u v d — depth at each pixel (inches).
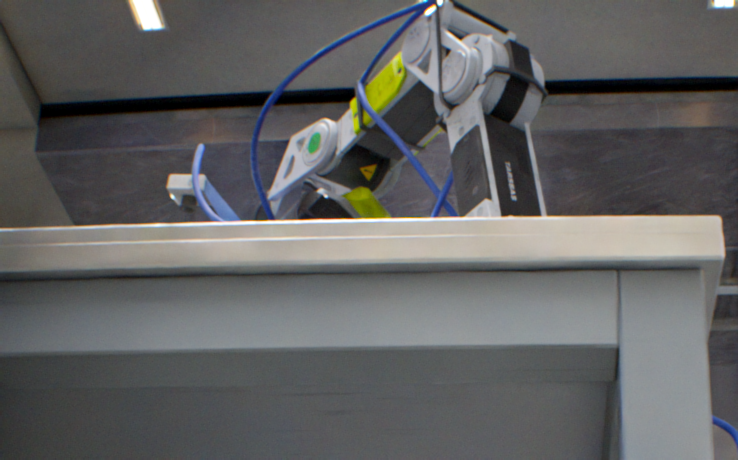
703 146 121.78
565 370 34.56
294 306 34.01
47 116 124.44
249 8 113.05
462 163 53.36
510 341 33.60
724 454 152.85
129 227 34.54
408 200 128.93
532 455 43.42
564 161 123.79
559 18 114.39
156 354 33.80
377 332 33.75
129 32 115.27
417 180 126.23
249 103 123.72
